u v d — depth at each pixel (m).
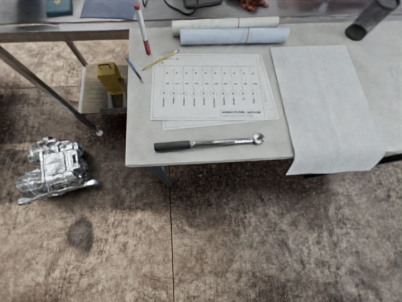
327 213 1.297
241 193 1.324
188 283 1.163
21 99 1.498
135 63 0.519
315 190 1.341
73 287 1.144
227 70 0.516
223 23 0.516
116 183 1.326
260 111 0.482
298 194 1.330
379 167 1.398
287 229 1.263
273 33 0.511
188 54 0.528
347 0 0.633
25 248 1.199
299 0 0.628
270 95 0.497
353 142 0.458
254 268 1.193
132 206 1.285
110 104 1.126
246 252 1.218
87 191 1.307
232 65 0.521
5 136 1.408
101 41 1.677
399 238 1.261
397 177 1.380
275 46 0.546
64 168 1.090
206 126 0.470
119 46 1.666
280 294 1.156
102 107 1.159
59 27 0.583
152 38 0.545
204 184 1.337
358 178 1.372
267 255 1.216
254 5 0.603
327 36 0.560
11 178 1.321
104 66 1.063
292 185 1.347
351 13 0.616
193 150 0.451
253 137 0.446
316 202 1.317
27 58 1.610
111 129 1.441
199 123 0.470
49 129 1.431
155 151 0.449
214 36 0.510
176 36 0.549
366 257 1.224
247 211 1.291
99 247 1.209
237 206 1.299
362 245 1.244
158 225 1.254
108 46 1.663
